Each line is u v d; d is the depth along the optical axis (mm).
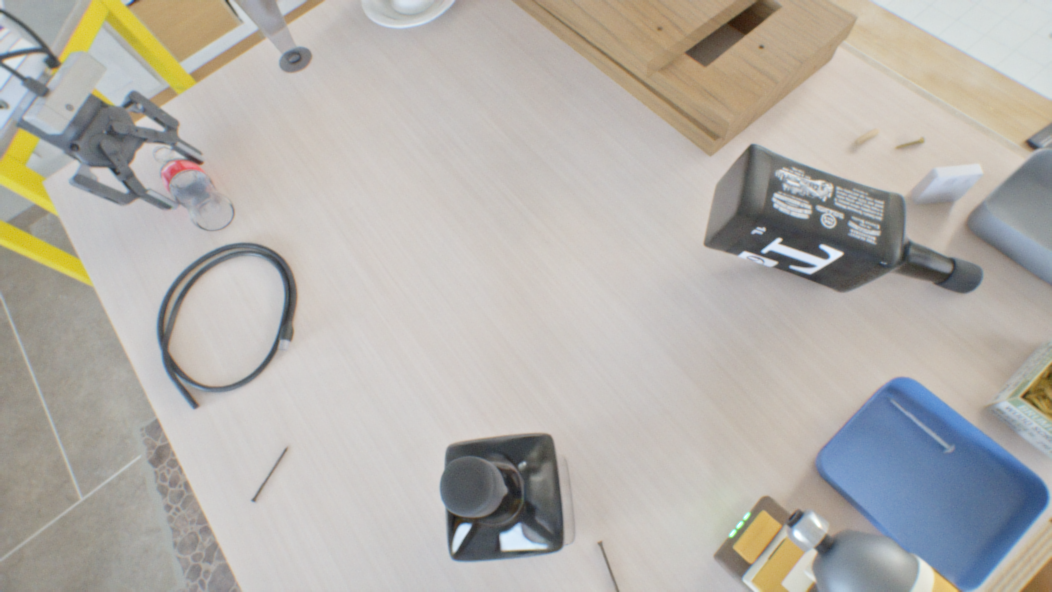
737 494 521
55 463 1615
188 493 1528
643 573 505
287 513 567
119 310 691
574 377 584
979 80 1716
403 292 649
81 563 1493
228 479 589
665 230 637
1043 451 500
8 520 1566
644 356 583
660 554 510
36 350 1775
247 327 658
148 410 1643
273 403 616
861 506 480
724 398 556
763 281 598
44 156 1867
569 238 649
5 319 1837
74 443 1632
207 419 619
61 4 986
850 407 538
